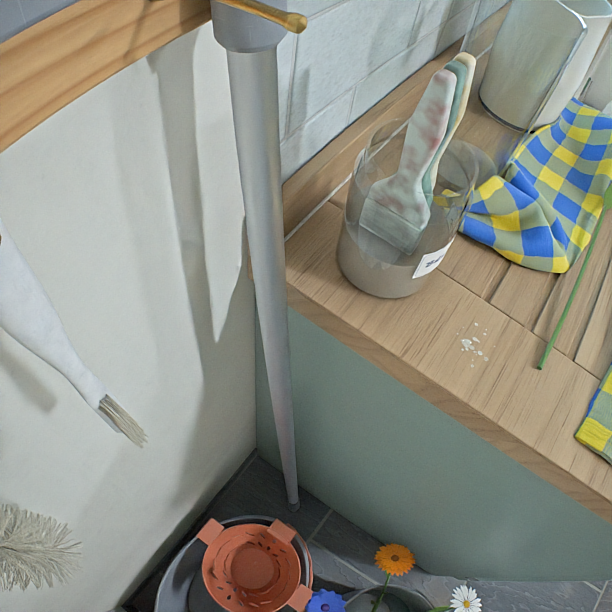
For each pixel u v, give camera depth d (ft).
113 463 1.504
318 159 1.437
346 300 1.419
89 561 1.849
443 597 3.566
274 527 2.956
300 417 2.465
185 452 2.181
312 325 1.623
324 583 3.564
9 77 0.433
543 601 3.570
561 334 1.442
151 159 0.842
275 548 3.103
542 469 1.297
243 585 3.120
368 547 3.744
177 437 1.946
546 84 1.655
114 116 0.696
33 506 1.153
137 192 0.865
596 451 1.242
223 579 2.984
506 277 1.524
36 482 1.107
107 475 1.514
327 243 1.511
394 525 3.036
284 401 1.735
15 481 1.010
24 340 0.529
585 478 1.217
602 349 1.432
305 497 3.904
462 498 1.950
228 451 3.021
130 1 0.506
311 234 1.521
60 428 1.086
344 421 2.110
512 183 1.607
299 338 1.763
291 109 1.168
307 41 1.021
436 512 2.302
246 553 3.240
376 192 1.201
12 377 0.824
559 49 1.495
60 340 0.582
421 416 1.618
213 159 1.017
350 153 1.536
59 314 0.862
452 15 1.698
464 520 2.148
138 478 1.811
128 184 0.829
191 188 1.014
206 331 1.564
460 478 1.805
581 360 1.403
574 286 1.497
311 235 1.519
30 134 0.573
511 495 1.642
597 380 1.374
